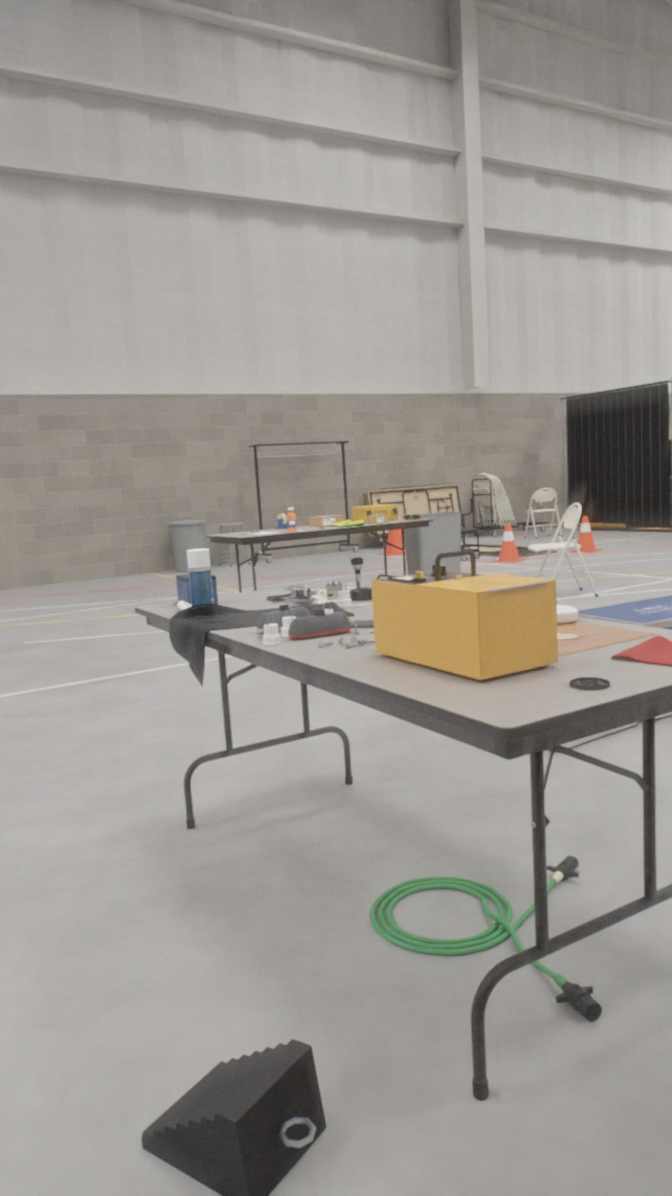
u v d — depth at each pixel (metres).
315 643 1.923
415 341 13.810
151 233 11.443
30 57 10.489
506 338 14.853
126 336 11.417
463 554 1.648
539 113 14.776
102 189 11.088
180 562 11.435
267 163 12.234
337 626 2.005
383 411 13.489
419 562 7.583
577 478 15.138
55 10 10.557
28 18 10.432
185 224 11.673
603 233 15.774
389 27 13.030
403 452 13.761
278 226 12.425
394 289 13.550
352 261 13.077
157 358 11.626
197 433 11.914
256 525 12.518
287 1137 1.347
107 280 11.228
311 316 12.789
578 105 14.988
